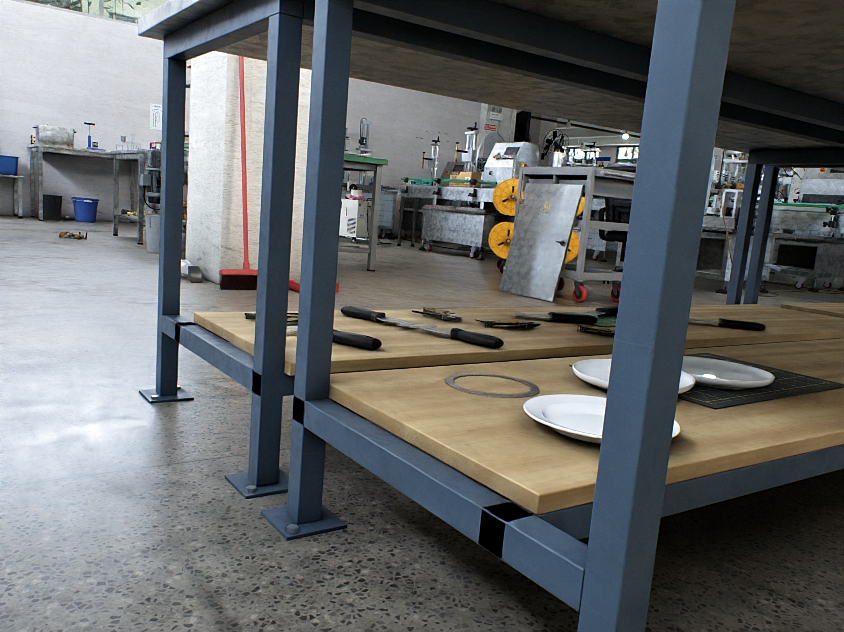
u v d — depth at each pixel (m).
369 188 9.957
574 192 4.312
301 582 0.948
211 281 3.896
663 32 0.545
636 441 0.574
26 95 8.144
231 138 3.704
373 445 0.907
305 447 1.081
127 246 5.626
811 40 1.210
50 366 1.915
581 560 0.640
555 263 4.332
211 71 3.810
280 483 1.250
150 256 5.008
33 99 8.188
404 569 1.003
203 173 3.957
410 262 6.399
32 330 2.335
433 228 8.116
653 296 0.558
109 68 8.560
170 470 1.283
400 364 1.327
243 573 0.958
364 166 5.092
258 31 1.247
